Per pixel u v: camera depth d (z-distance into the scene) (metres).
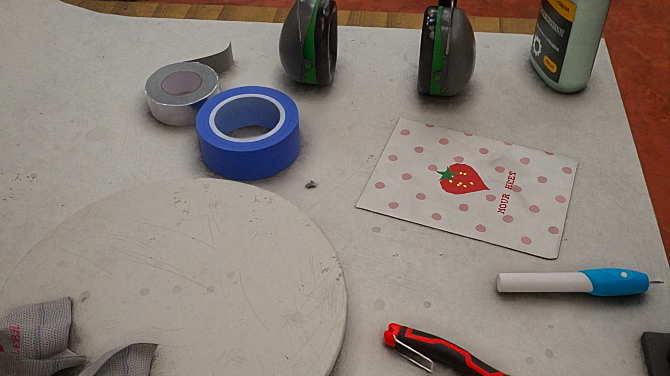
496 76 0.935
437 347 0.625
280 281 0.647
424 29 0.833
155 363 0.588
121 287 0.644
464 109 0.887
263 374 0.580
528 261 0.715
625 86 2.216
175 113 0.858
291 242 0.680
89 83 0.936
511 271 0.706
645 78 2.244
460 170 0.808
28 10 1.003
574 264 0.711
